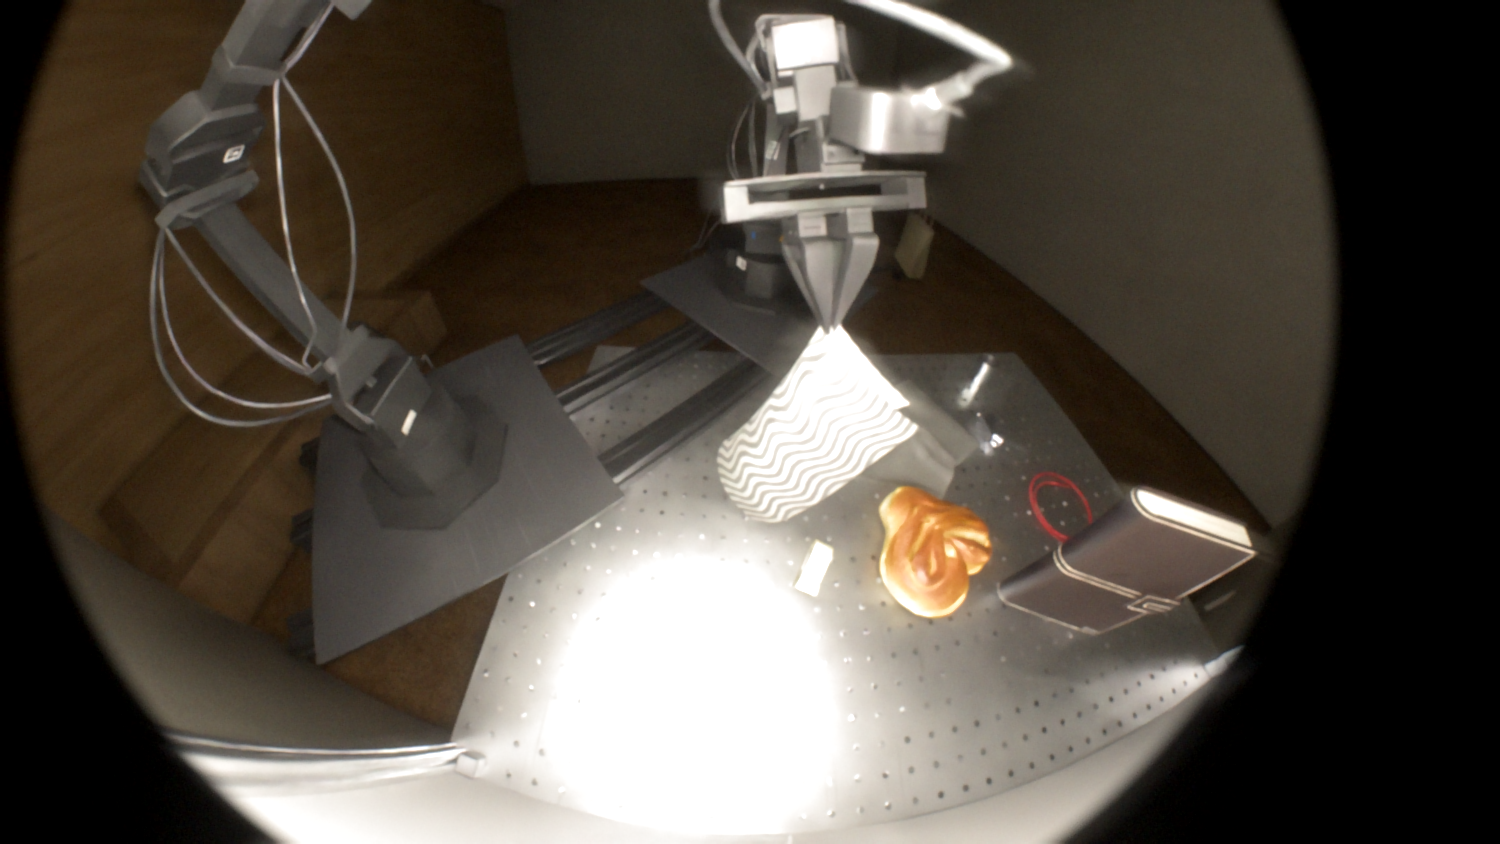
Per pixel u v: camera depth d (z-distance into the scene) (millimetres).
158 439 674
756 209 218
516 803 119
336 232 1801
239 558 560
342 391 261
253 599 553
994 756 115
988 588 245
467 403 456
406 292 1734
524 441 415
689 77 4030
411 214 2535
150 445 633
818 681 213
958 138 2781
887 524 322
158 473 581
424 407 357
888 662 214
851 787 132
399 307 1601
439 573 265
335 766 65
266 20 120
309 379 1119
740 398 509
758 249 670
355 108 1830
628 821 125
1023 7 1672
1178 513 106
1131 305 1227
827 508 366
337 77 1628
